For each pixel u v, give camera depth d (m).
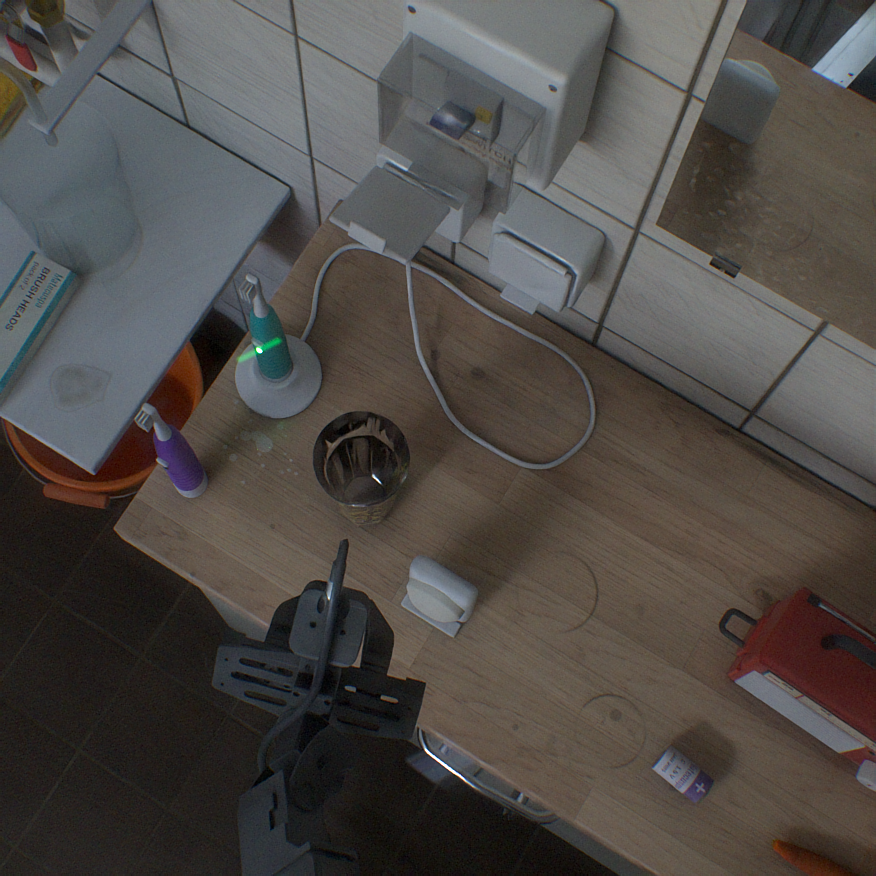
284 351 1.227
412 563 1.176
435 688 1.238
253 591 1.258
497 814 2.003
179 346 1.369
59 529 2.103
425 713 1.232
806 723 1.198
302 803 0.907
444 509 1.283
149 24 1.273
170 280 1.387
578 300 1.267
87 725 2.024
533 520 1.282
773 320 1.093
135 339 1.369
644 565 1.273
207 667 2.051
